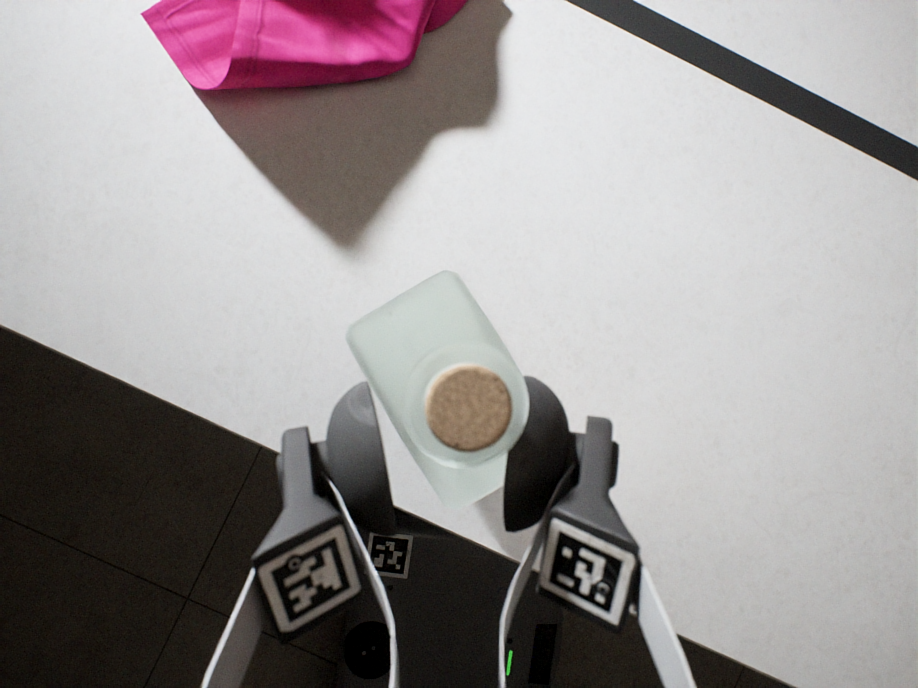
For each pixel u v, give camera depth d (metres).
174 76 0.303
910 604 0.327
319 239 0.307
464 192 0.312
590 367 0.316
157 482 0.976
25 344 0.964
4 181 0.296
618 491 0.316
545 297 0.315
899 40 0.331
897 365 0.328
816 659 0.323
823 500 0.324
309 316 0.306
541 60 0.316
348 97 0.309
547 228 0.315
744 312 0.322
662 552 0.317
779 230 0.324
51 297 0.297
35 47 0.298
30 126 0.297
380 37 0.293
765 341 0.323
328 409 0.306
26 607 0.958
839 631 0.324
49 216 0.297
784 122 0.325
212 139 0.304
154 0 0.302
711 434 0.320
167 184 0.302
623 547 0.118
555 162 0.316
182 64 0.300
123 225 0.300
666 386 0.319
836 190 0.327
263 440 0.303
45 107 0.298
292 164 0.306
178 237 0.302
